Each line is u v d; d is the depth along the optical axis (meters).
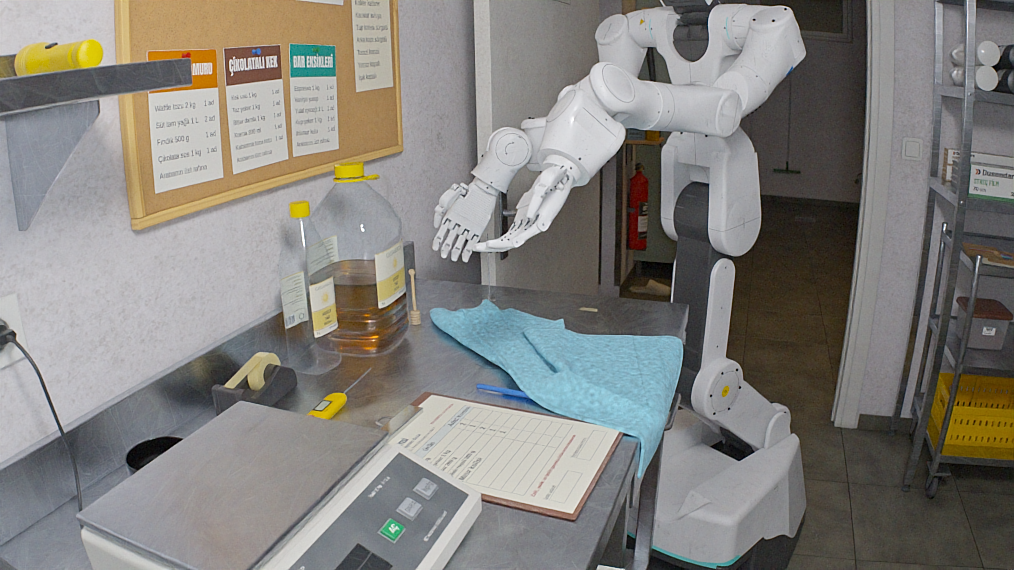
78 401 0.809
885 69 2.190
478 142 1.691
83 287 0.809
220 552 0.562
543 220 0.898
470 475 0.858
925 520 1.982
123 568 0.578
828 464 2.387
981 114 2.098
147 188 0.884
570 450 0.909
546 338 1.226
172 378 0.953
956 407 2.021
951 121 2.154
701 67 1.453
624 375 1.123
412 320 1.371
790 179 6.996
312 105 1.224
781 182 7.041
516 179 1.853
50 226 0.749
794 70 6.642
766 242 5.496
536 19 1.883
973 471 2.205
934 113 2.136
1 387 0.690
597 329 1.330
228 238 1.078
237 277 1.108
